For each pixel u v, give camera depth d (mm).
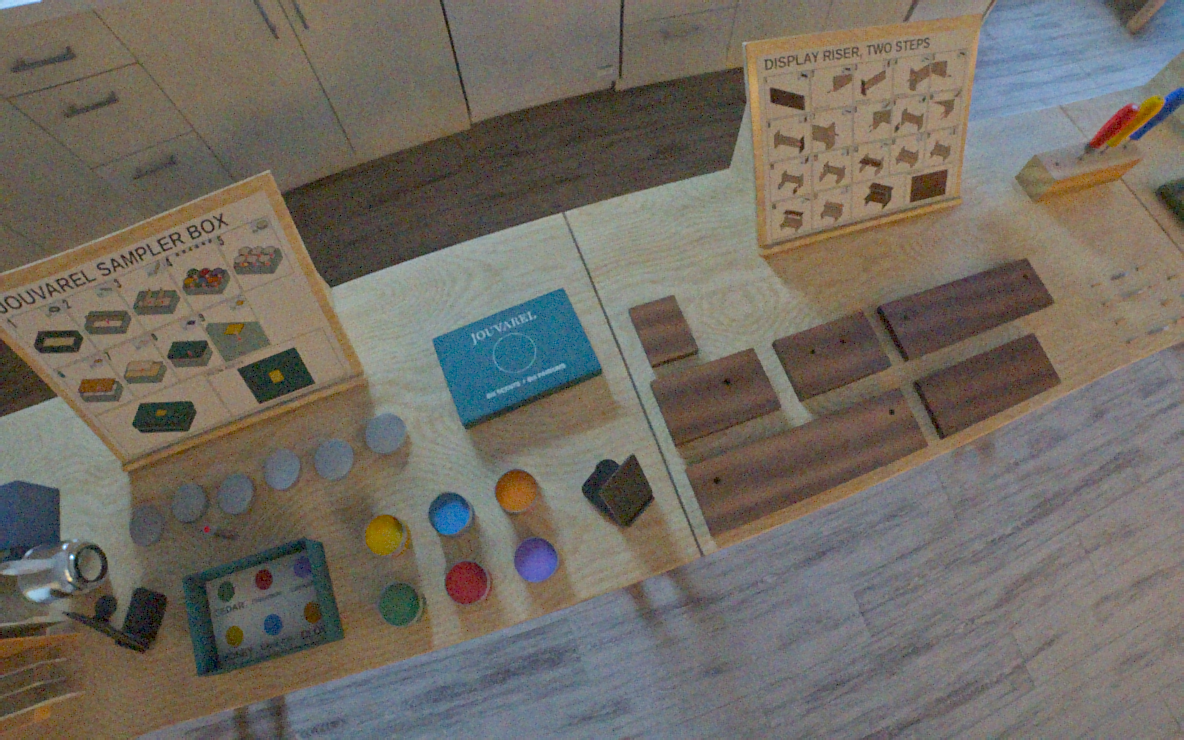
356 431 815
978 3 2151
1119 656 1468
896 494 1651
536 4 1659
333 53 1551
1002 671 1466
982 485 1657
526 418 823
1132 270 928
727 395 818
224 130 1625
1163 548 1578
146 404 741
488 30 1692
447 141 2107
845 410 811
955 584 1557
